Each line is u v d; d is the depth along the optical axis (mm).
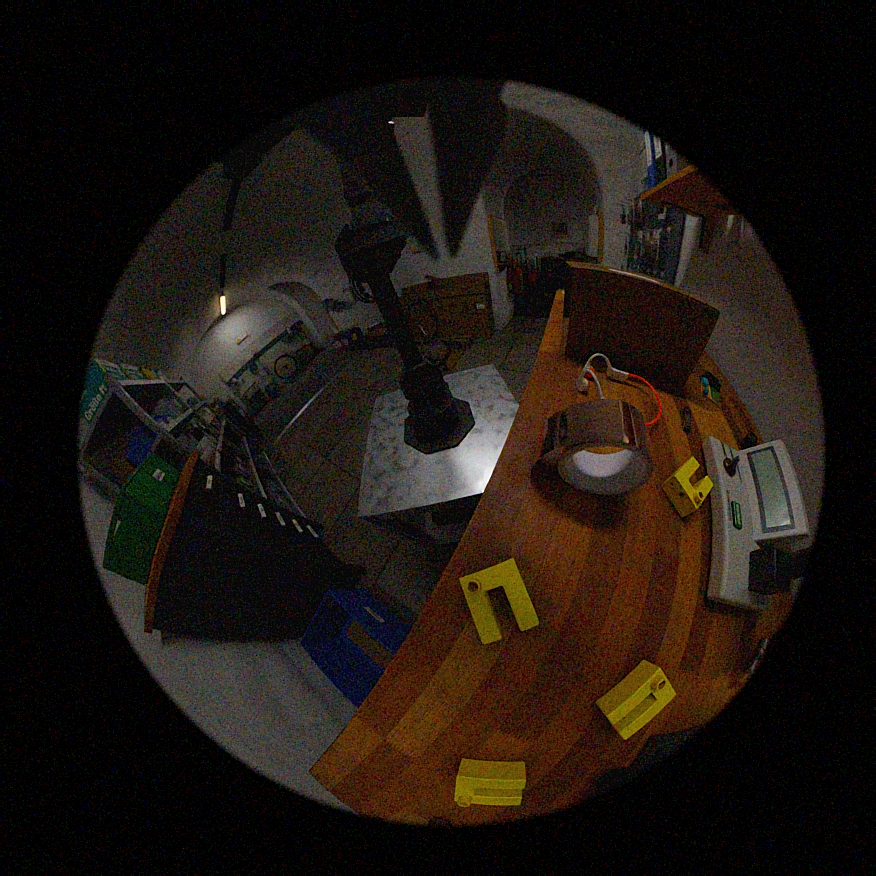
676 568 95
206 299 938
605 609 107
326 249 1649
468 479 416
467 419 507
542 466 209
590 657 84
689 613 60
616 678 60
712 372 201
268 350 3294
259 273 1540
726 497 80
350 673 470
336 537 1106
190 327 974
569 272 328
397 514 435
